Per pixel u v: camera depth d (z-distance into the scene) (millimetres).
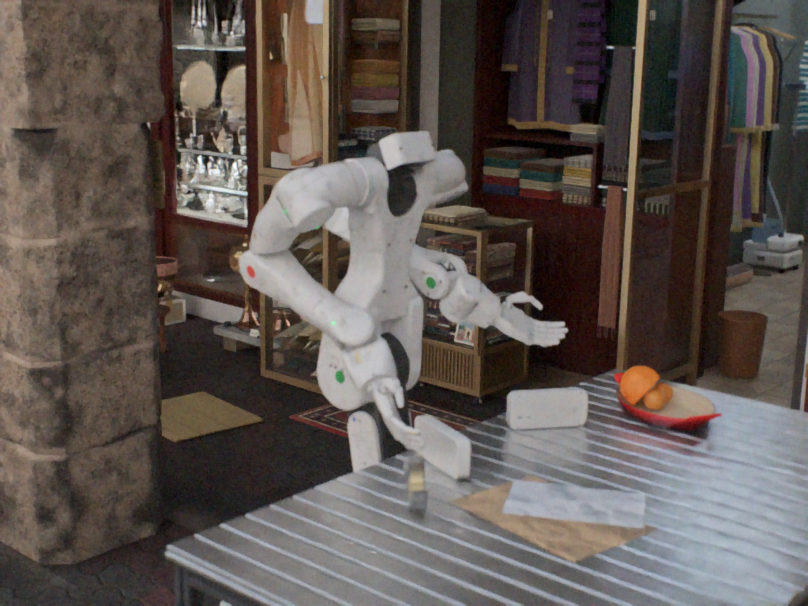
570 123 5857
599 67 5582
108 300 3644
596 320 5736
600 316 5203
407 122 5485
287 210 2390
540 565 1979
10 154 3423
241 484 4383
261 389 5530
